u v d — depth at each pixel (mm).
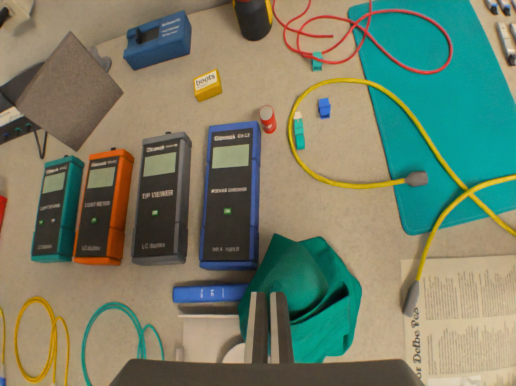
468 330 286
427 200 330
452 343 287
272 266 336
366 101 385
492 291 289
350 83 397
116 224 398
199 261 381
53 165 453
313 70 414
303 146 381
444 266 309
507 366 264
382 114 371
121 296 394
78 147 484
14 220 488
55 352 392
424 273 313
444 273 307
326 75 409
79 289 414
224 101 438
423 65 375
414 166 344
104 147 473
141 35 473
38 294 431
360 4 424
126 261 407
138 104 479
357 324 318
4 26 427
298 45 430
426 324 299
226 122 428
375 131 371
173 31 455
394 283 319
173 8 500
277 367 81
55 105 410
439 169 336
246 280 360
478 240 308
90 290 409
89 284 412
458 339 286
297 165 384
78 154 485
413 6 403
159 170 395
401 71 380
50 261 422
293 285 170
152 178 394
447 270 307
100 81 447
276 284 151
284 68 429
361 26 413
